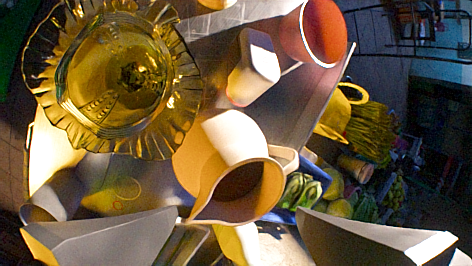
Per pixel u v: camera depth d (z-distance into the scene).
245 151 0.156
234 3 0.234
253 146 0.181
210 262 0.374
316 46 0.314
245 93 0.231
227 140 0.175
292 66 0.318
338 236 0.052
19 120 0.551
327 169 0.732
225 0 0.215
